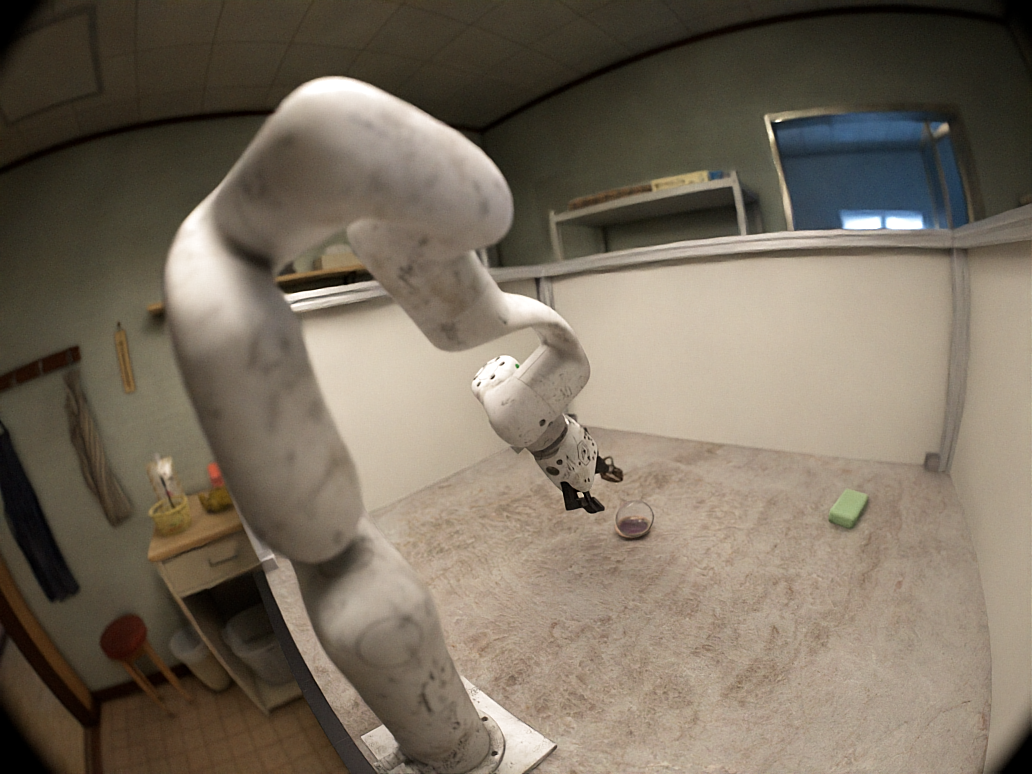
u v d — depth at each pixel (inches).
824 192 98.46
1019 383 9.17
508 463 45.99
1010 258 9.02
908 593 12.82
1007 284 10.00
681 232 59.61
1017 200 15.77
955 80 16.14
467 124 78.87
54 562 22.00
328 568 9.02
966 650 6.41
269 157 5.41
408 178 7.24
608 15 40.34
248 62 33.03
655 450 42.96
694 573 22.49
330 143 5.55
